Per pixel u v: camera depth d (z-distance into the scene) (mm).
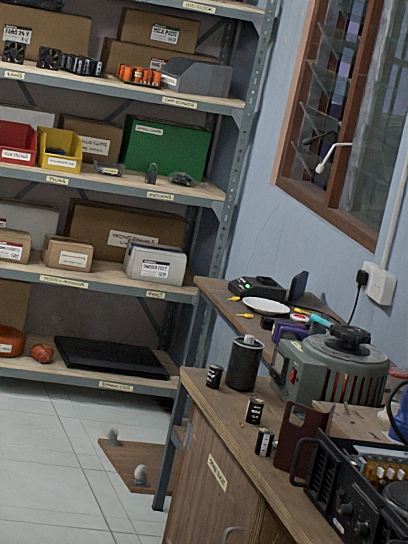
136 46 5952
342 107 5422
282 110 5534
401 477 2935
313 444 3029
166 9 6114
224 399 3557
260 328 4357
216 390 3616
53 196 6188
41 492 4926
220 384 3632
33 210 6016
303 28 5458
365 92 4951
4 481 4959
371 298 4508
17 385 5956
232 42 6153
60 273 5755
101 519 4800
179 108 6205
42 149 5724
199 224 6318
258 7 5998
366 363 3540
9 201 6046
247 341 3639
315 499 2959
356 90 4957
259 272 5505
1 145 5893
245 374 3624
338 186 5013
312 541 2802
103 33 6089
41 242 6049
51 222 6040
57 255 5804
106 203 6177
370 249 4626
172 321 6367
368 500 2740
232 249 5846
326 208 5028
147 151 6024
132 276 5872
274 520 3211
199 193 5799
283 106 5530
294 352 3590
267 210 5524
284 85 5555
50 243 5809
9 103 5996
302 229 5150
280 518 2978
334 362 3531
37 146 5835
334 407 3164
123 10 5994
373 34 4929
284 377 3612
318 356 3557
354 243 4714
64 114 6066
